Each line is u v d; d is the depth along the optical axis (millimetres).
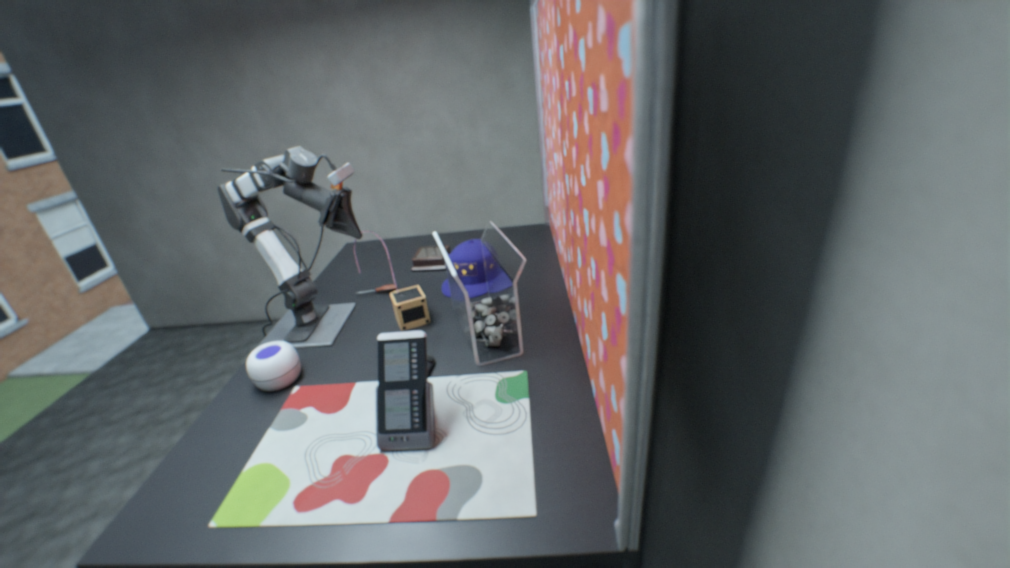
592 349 889
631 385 478
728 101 540
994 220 232
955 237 256
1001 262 230
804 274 414
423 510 716
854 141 333
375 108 2521
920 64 268
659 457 1018
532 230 1834
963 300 254
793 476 455
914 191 282
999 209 228
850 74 330
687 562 845
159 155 2690
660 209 385
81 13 2324
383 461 818
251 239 1190
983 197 237
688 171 700
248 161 2691
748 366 545
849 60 330
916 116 275
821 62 362
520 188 2711
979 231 241
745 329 547
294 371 1053
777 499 491
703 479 732
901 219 295
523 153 2611
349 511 727
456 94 2470
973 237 244
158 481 826
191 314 3252
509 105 2487
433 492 745
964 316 254
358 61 2406
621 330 589
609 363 703
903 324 300
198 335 3170
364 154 2648
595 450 792
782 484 478
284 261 1209
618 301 592
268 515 733
